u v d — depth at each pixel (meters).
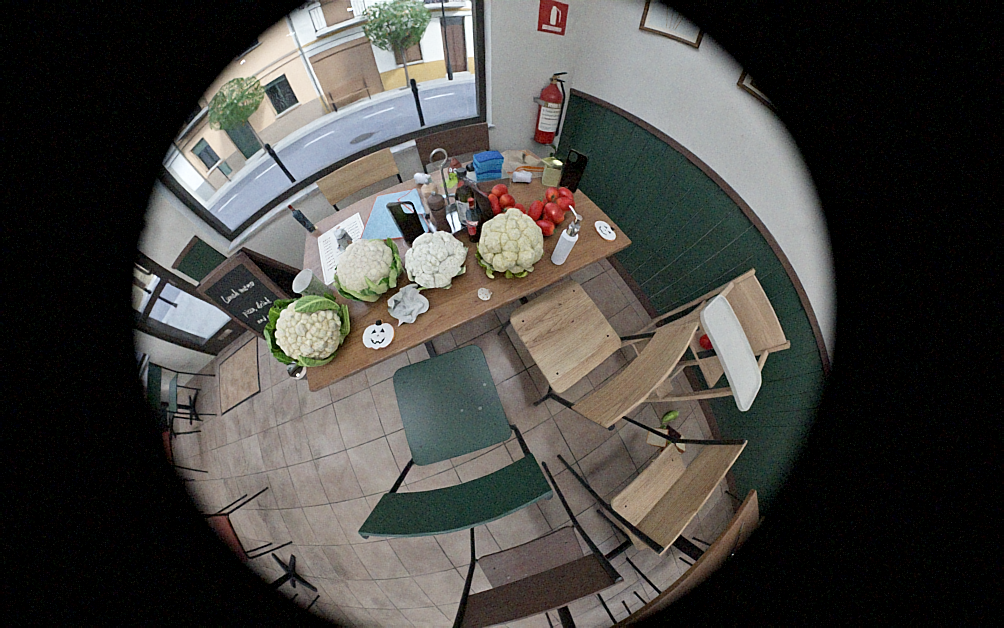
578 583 0.209
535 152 1.318
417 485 0.879
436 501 0.362
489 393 0.687
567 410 1.039
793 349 0.310
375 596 0.463
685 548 0.302
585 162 0.562
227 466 0.708
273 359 1.164
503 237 0.426
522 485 0.342
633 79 0.537
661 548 0.189
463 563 0.662
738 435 0.622
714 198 0.548
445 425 0.643
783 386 0.354
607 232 0.598
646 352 0.524
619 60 0.509
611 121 0.816
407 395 0.686
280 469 0.821
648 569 0.477
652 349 0.511
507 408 1.059
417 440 0.620
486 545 0.720
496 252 0.455
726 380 0.732
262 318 0.767
